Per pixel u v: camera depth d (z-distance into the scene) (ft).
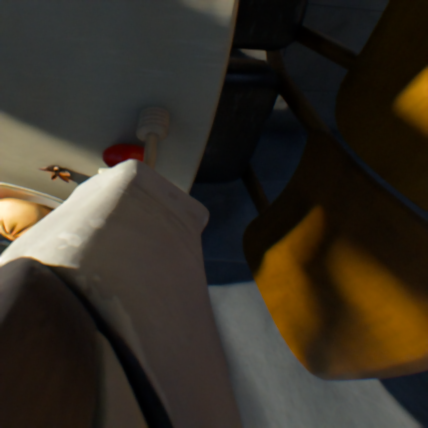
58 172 0.885
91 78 0.692
